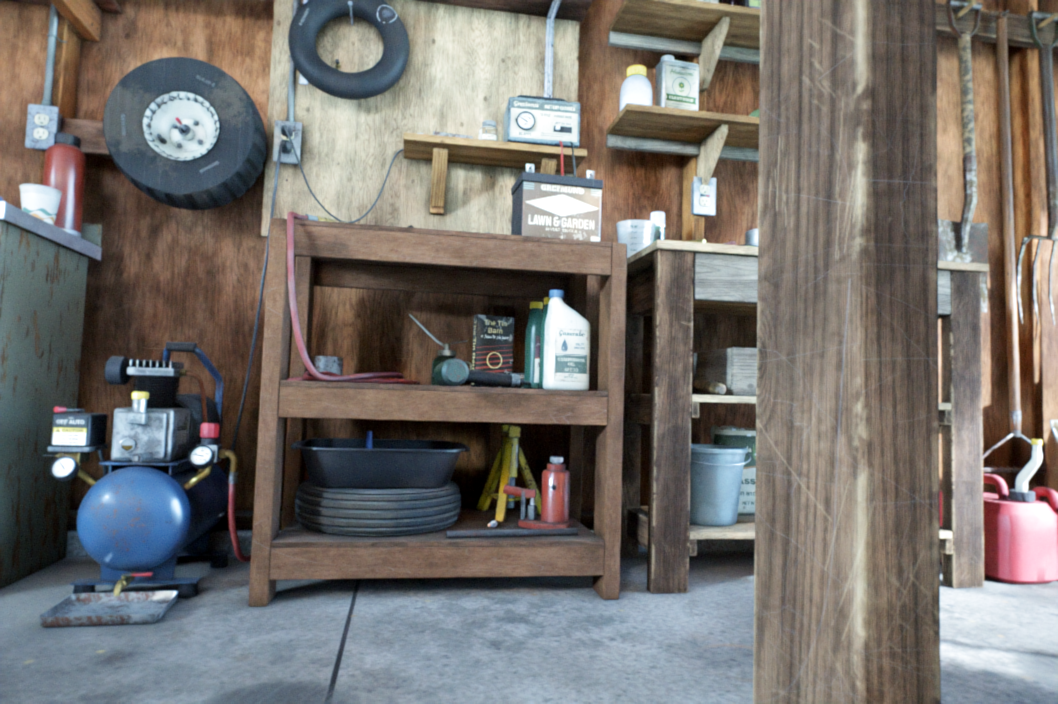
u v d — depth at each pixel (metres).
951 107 2.412
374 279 1.883
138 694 0.982
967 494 1.731
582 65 2.185
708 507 1.684
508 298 1.963
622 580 1.687
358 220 1.882
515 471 1.813
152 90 1.739
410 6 1.997
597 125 2.182
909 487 0.285
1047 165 2.247
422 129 1.982
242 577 1.605
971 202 2.169
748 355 1.699
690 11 1.974
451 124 1.998
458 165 1.994
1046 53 2.275
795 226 0.338
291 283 1.398
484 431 2.064
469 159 1.958
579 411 1.529
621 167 2.188
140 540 1.362
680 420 1.611
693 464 1.695
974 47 2.443
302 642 1.205
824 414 0.308
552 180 1.584
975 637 1.347
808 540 0.316
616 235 2.172
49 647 1.145
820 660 0.304
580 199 1.600
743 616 1.433
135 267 1.922
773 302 0.356
